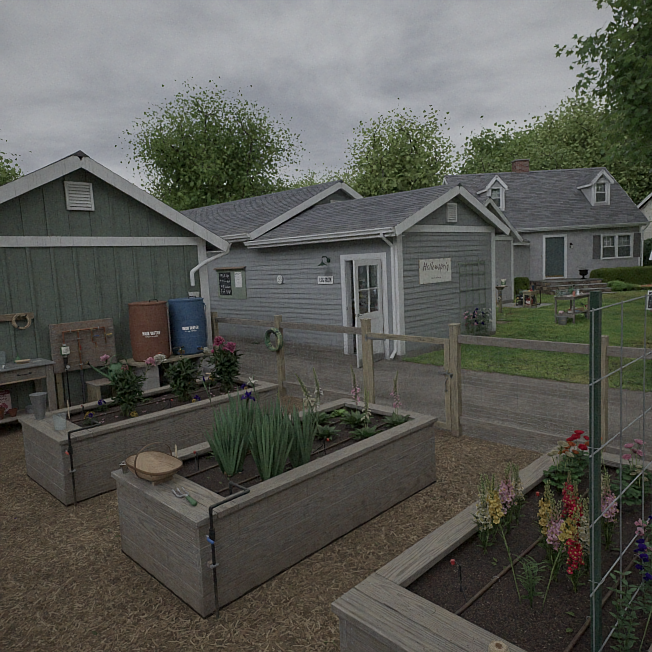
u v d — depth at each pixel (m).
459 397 5.836
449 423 5.922
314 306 11.931
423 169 40.698
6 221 7.097
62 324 7.500
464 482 4.689
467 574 2.488
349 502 3.901
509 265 21.202
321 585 3.306
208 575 3.054
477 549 2.689
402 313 10.303
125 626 3.034
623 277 24.783
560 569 2.504
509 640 2.070
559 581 2.414
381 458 4.150
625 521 2.918
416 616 2.102
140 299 8.449
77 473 4.655
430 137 41.985
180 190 37.279
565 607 2.251
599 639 1.954
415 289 10.600
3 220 7.072
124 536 3.763
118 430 4.892
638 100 14.719
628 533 2.805
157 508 3.337
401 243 10.175
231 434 3.678
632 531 2.820
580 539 2.584
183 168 36.251
